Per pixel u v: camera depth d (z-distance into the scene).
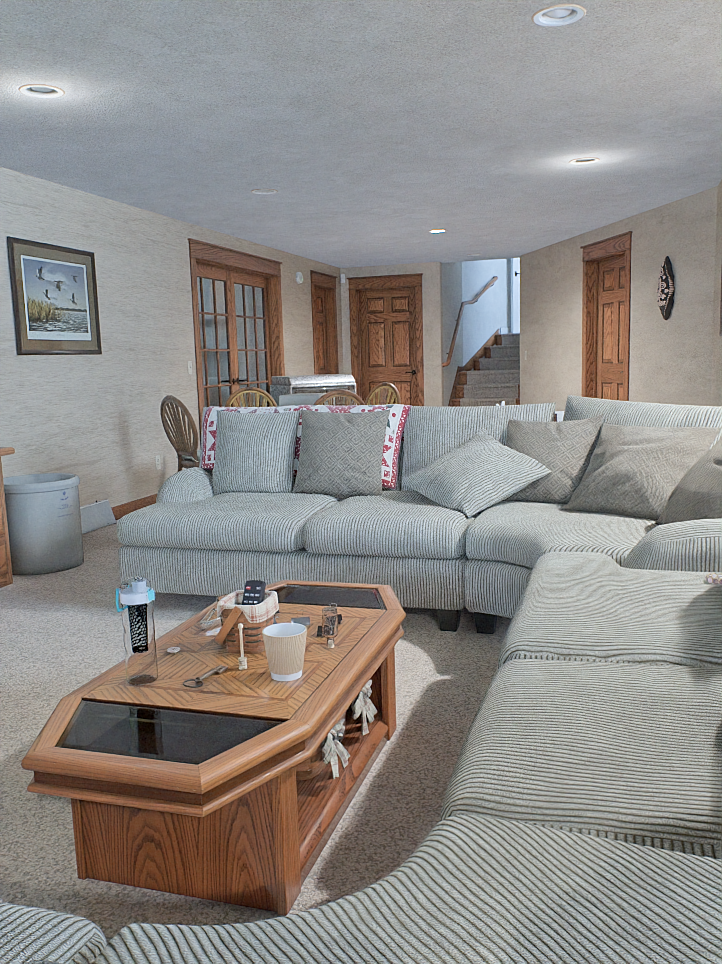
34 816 2.124
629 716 1.516
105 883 1.840
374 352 11.206
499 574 3.273
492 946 0.927
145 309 6.526
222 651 2.105
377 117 4.197
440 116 4.213
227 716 1.734
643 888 1.033
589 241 8.391
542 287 9.650
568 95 3.932
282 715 1.714
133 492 6.402
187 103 3.877
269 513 3.648
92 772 1.524
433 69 3.520
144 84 3.597
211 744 1.689
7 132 4.262
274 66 3.426
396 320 11.052
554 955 0.915
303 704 1.767
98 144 4.546
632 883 1.044
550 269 9.394
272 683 1.886
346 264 10.676
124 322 6.252
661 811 1.213
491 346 12.547
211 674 1.952
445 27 3.074
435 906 1.002
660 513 3.180
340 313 11.102
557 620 2.057
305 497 3.988
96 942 1.016
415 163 5.219
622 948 0.928
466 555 3.458
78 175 5.266
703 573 2.459
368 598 2.675
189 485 4.119
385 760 2.363
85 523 5.698
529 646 1.934
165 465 6.851
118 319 6.176
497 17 2.997
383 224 7.567
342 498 4.054
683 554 2.564
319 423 4.122
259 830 1.687
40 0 2.745
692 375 6.705
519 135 4.626
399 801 2.142
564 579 2.436
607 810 1.228
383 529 3.395
